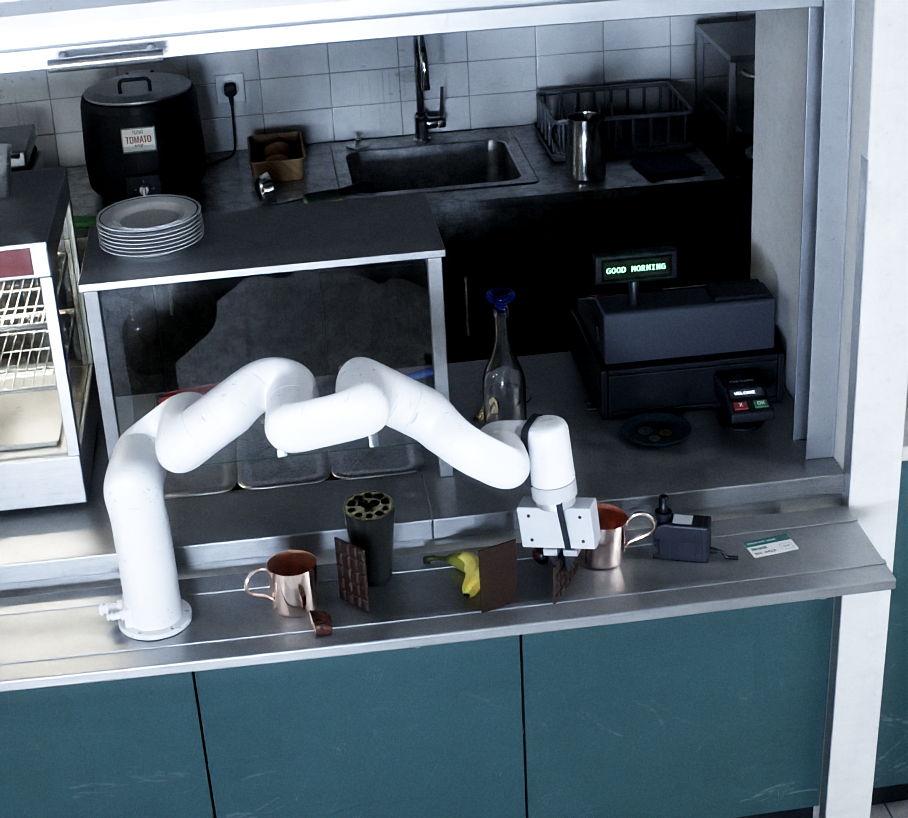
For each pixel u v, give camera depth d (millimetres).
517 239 4563
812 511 3076
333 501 3082
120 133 4410
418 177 4927
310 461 3219
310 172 4731
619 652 3203
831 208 2922
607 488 3077
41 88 4785
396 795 3280
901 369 2981
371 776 3252
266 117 4914
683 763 3341
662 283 5319
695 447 3201
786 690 3298
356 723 3193
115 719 3118
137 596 2783
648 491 3060
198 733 3156
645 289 5320
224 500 3103
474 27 2694
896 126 2779
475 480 3127
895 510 3108
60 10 2615
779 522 3048
